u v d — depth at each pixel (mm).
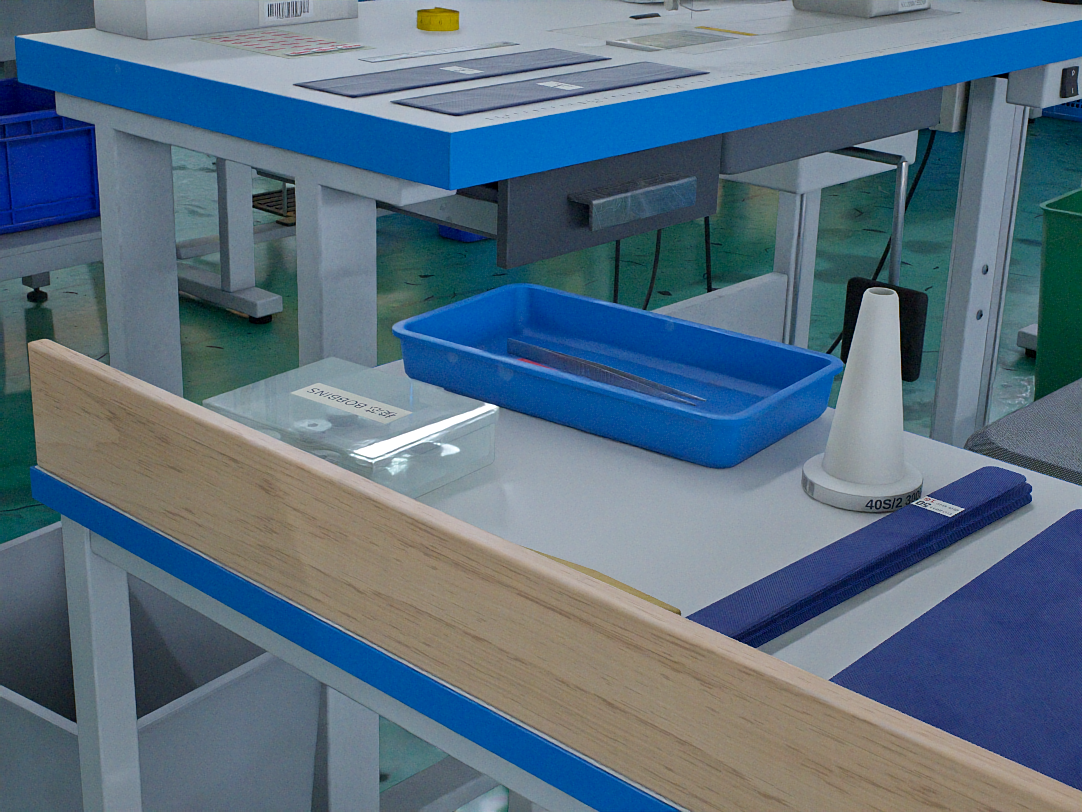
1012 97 1852
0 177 2808
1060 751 649
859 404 876
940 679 698
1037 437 1369
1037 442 1357
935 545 833
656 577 801
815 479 891
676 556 823
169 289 1548
